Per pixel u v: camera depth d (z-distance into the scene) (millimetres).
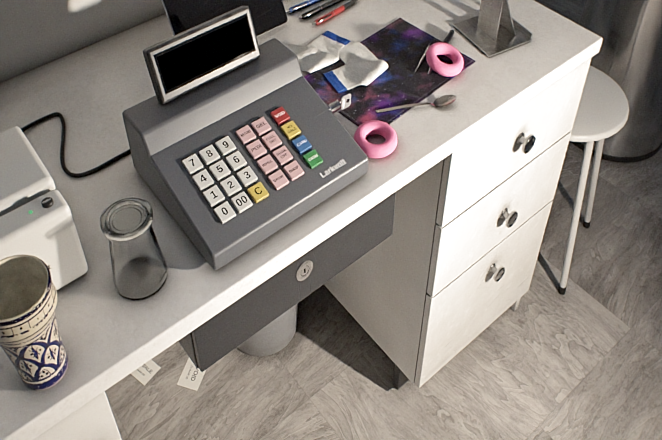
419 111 1183
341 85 1230
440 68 1231
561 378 1725
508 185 1399
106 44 1339
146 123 993
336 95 1215
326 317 1860
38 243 857
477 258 1472
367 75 1232
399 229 1412
